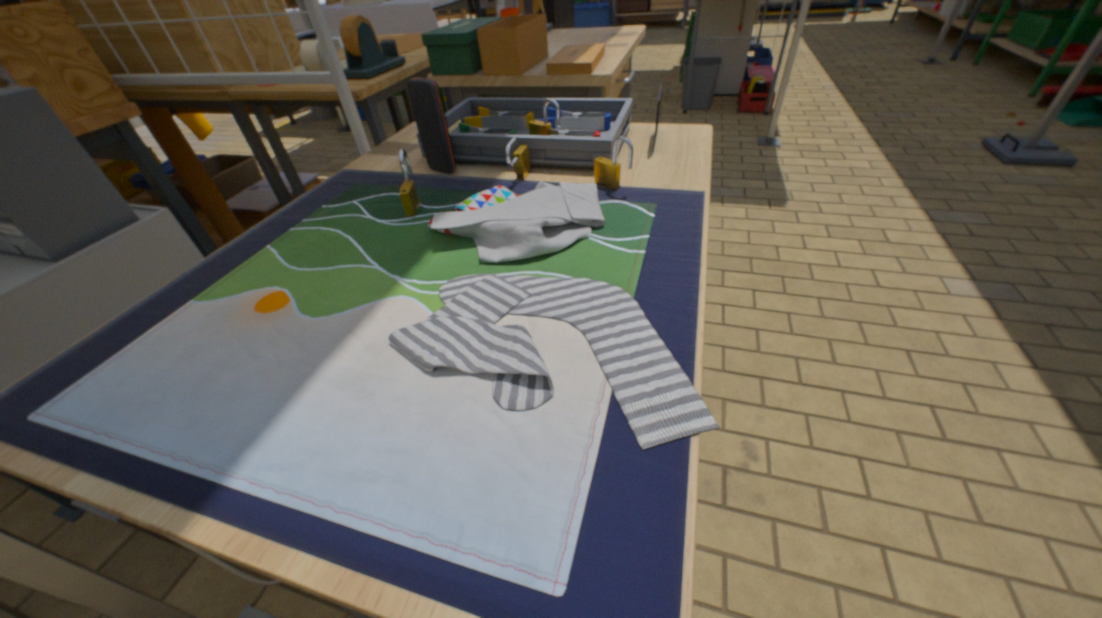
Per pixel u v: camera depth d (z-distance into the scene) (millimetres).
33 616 873
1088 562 805
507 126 764
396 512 269
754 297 1446
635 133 747
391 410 331
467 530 258
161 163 2015
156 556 943
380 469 293
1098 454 957
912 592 791
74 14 1033
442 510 268
